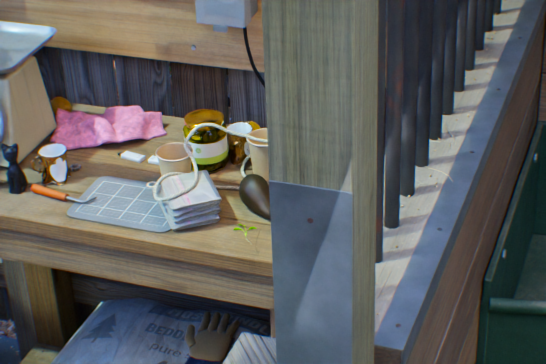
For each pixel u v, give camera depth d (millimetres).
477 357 2033
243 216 2424
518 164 2224
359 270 1221
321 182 1154
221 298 2380
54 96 3018
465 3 1832
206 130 2519
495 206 1979
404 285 1451
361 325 1269
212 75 2821
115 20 2735
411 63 1530
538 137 2366
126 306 2988
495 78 1948
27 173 2609
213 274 2355
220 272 2346
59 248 2466
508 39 2085
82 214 2444
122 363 2773
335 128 1118
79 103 3002
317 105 1112
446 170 1694
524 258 2445
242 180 2434
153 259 2390
